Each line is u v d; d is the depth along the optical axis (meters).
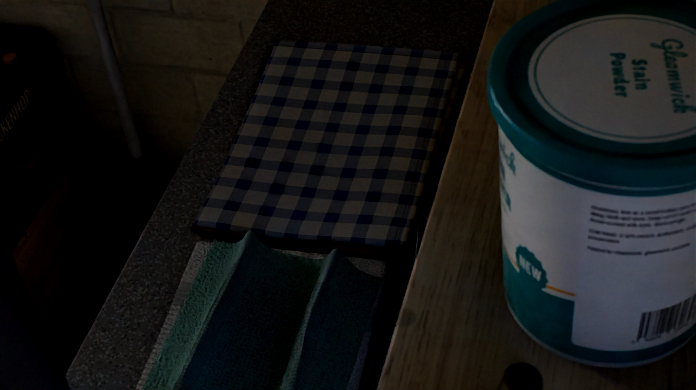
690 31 0.435
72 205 2.266
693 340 0.483
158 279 1.119
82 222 2.318
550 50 0.434
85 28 2.020
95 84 2.118
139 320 1.082
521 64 0.429
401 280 1.090
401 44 1.365
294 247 1.134
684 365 0.474
